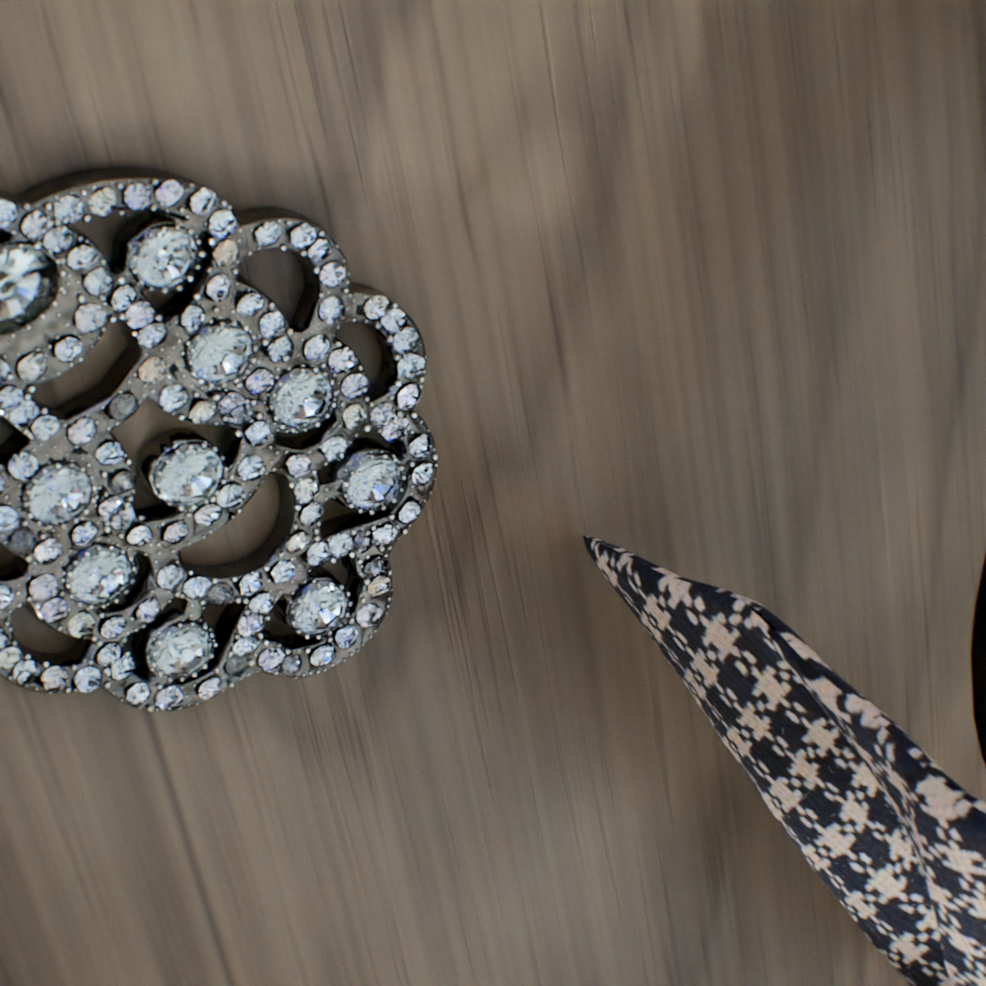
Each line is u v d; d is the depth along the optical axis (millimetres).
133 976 178
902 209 184
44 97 144
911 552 201
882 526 198
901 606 203
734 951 212
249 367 157
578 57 163
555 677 187
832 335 186
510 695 185
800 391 186
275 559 165
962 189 186
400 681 179
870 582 200
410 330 162
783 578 195
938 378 194
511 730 187
